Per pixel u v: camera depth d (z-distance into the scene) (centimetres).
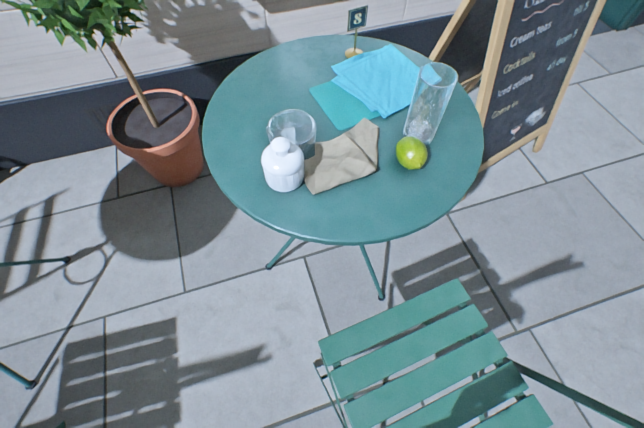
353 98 78.0
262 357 117.1
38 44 121.7
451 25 108.9
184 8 126.5
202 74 148.8
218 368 115.2
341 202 64.2
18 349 118.5
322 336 120.6
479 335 78.8
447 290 83.0
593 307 125.9
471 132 73.2
